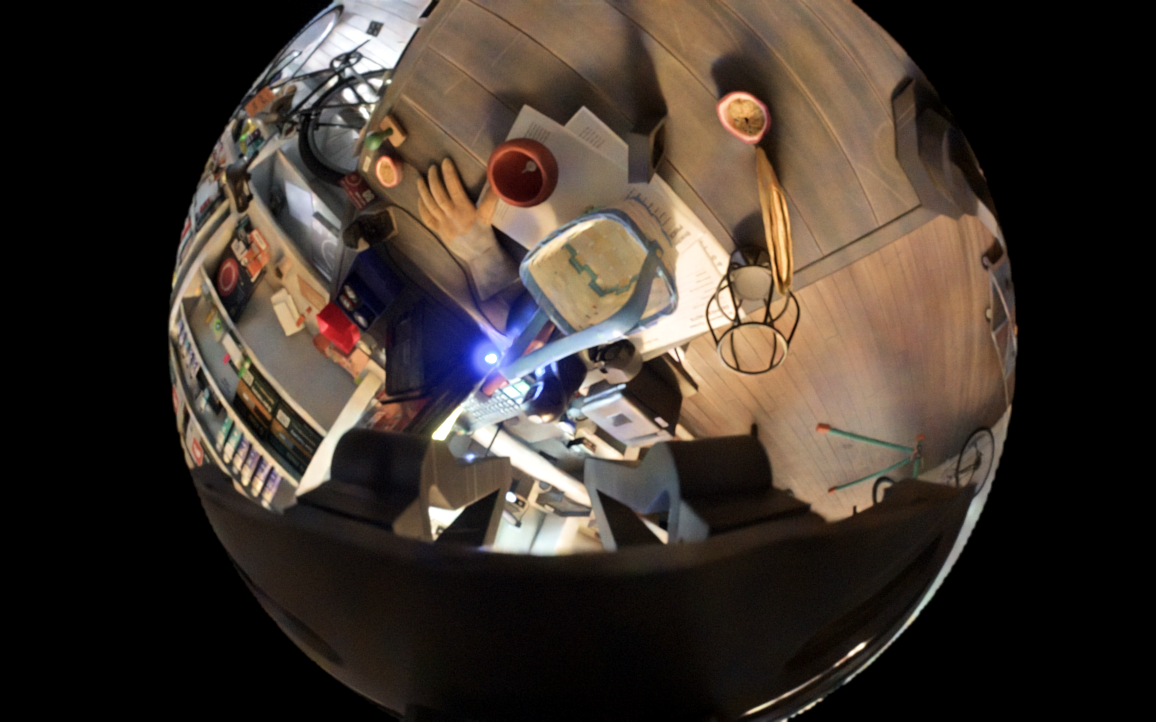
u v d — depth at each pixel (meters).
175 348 0.540
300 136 0.725
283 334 1.282
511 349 0.448
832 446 2.028
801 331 1.524
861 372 1.539
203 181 0.639
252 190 0.814
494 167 0.443
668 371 0.857
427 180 0.519
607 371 0.620
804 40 0.222
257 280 1.101
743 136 0.321
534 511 1.921
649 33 0.289
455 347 0.852
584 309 0.535
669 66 0.315
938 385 1.339
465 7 0.288
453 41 0.334
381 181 0.506
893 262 1.088
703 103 0.337
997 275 0.586
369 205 0.601
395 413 0.682
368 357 1.110
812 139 0.314
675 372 0.852
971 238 0.734
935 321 1.131
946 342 1.154
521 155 0.444
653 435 0.830
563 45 0.325
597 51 0.323
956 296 0.973
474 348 0.827
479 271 0.604
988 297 0.801
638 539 0.088
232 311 1.003
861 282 1.227
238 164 0.479
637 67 0.327
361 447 0.052
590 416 0.846
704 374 1.937
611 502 0.103
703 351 1.821
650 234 0.400
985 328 0.911
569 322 0.518
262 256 0.975
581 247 0.535
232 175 0.483
